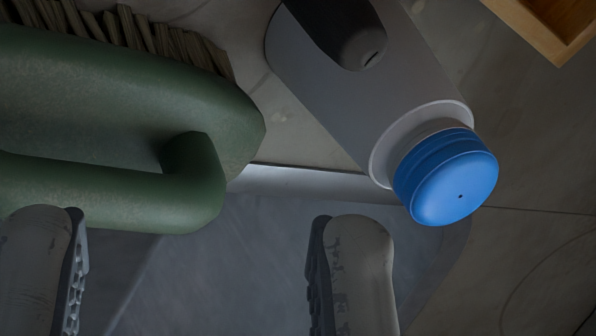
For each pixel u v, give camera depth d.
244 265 0.787
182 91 0.415
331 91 0.445
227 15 0.462
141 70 0.403
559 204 0.680
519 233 0.683
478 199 0.431
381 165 0.433
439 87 0.432
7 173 0.351
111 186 0.374
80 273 0.184
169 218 0.390
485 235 0.667
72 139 0.406
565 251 0.724
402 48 0.442
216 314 0.809
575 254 0.732
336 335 0.172
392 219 0.683
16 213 0.182
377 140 0.427
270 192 0.548
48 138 0.400
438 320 0.713
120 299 0.893
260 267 0.774
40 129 0.396
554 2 0.498
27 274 0.174
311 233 0.188
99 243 0.837
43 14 0.405
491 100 0.580
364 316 0.174
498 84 0.573
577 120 0.627
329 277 0.179
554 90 0.598
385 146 0.428
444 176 0.412
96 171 0.374
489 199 0.643
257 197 0.779
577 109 0.619
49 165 0.363
